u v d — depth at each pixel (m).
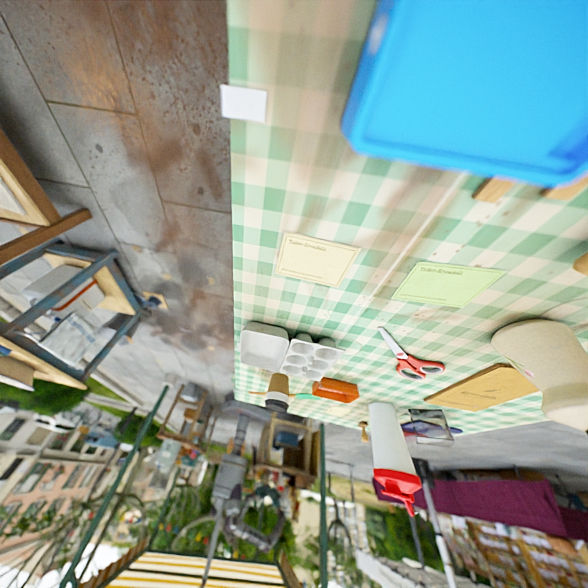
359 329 0.357
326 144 0.179
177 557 3.506
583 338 0.277
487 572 3.459
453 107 0.094
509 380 0.369
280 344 0.444
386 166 0.182
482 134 0.099
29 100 0.766
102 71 0.664
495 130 0.097
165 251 1.202
